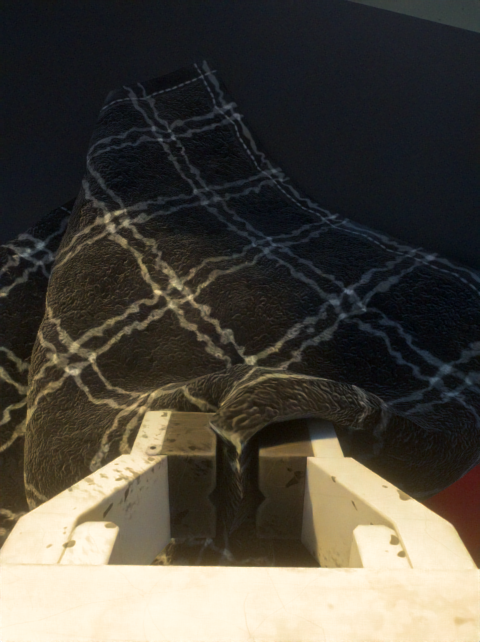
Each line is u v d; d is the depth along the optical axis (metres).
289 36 0.187
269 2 0.191
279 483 0.081
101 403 0.113
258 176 0.166
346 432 0.094
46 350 0.120
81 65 0.184
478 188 0.172
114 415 0.107
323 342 0.117
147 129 0.163
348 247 0.139
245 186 0.162
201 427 0.087
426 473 0.095
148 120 0.166
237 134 0.172
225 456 0.087
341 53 0.185
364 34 0.188
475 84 0.182
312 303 0.123
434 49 0.186
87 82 0.182
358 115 0.179
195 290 0.127
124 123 0.162
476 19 0.304
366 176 0.173
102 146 0.154
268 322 0.121
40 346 0.122
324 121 0.178
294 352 0.117
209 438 0.084
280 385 0.086
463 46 0.187
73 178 0.172
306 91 0.181
